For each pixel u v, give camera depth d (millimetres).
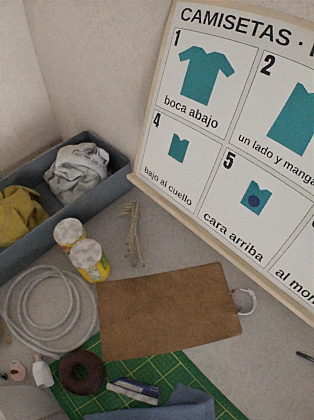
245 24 210
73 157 616
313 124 204
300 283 266
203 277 554
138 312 500
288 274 276
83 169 630
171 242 618
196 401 370
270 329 463
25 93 833
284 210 257
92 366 391
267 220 277
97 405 367
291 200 247
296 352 419
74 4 416
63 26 505
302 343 432
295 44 184
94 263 475
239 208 301
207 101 282
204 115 292
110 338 461
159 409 346
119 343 455
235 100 256
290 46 188
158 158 376
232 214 312
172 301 518
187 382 401
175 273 561
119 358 433
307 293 261
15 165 994
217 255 591
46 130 1020
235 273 558
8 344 435
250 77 232
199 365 425
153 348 448
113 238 628
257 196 278
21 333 449
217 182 313
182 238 626
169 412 343
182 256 592
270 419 331
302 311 263
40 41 661
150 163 392
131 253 532
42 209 643
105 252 601
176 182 365
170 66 299
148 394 283
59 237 514
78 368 416
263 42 206
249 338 455
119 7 342
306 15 168
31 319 480
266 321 476
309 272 253
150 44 356
